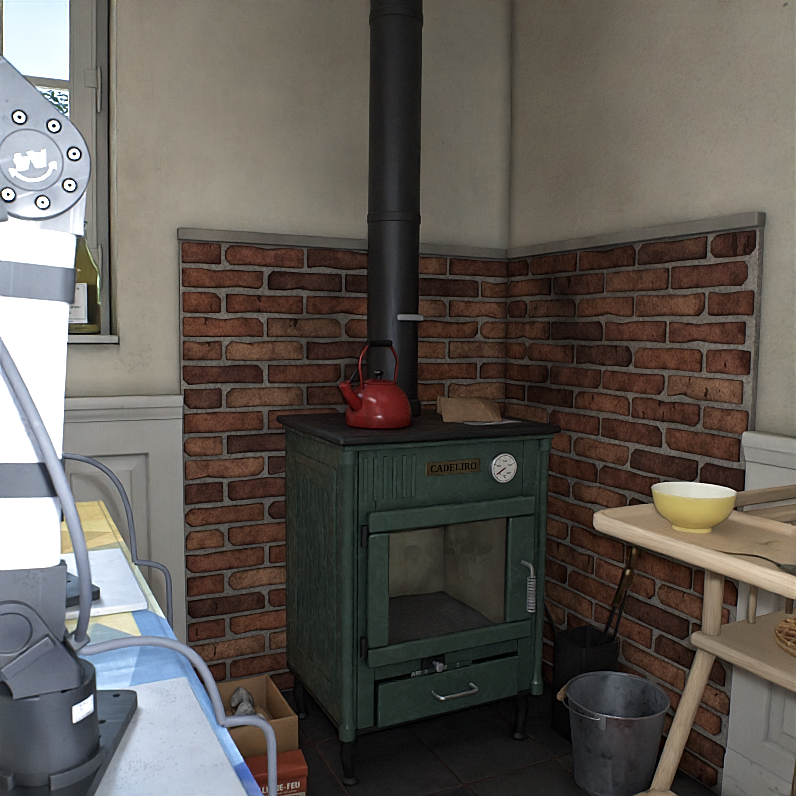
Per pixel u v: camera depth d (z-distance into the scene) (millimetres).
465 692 1719
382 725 1672
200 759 504
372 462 1624
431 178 2230
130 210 1870
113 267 1941
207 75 1923
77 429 1838
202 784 475
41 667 434
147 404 1891
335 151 2092
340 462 1593
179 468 1955
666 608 1793
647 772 1637
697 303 1678
